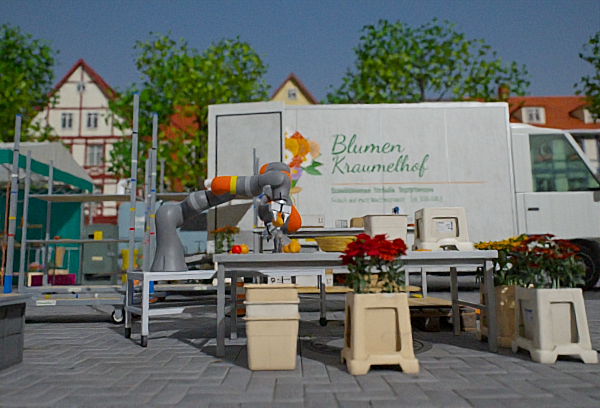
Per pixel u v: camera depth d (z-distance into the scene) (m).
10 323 2.142
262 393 1.626
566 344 2.037
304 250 6.268
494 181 6.349
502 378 1.782
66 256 10.066
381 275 2.115
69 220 10.181
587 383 1.689
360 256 2.167
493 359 2.120
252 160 6.197
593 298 5.220
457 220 2.624
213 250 6.118
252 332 1.980
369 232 2.659
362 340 1.911
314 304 5.024
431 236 2.592
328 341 2.682
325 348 2.459
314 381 1.783
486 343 2.537
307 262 2.361
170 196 5.704
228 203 6.167
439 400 1.516
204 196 2.858
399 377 1.819
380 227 2.634
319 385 1.723
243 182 2.754
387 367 2.000
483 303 2.682
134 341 2.774
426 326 2.965
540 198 6.403
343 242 2.483
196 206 2.852
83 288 5.367
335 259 2.322
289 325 1.984
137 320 3.813
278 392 1.637
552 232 6.342
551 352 2.021
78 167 9.628
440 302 3.251
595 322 3.277
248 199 6.060
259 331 1.981
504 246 2.469
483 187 6.337
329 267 2.358
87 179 10.044
